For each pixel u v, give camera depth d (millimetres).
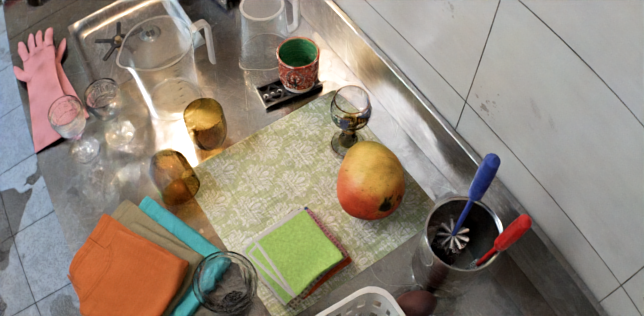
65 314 1633
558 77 663
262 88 1133
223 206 991
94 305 859
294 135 1077
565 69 644
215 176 1024
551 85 682
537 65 689
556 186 767
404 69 1006
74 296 1671
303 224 938
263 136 1074
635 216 630
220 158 1045
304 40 1091
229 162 1041
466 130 920
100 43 1251
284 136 1075
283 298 885
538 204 828
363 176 904
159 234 940
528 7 650
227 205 992
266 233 932
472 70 825
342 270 931
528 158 800
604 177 662
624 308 715
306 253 913
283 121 1094
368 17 1027
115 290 871
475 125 888
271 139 1071
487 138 876
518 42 701
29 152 1975
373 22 1020
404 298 853
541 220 839
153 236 928
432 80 941
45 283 1687
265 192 1008
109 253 920
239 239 957
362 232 970
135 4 1317
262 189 1012
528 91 730
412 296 852
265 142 1067
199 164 1037
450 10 799
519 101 759
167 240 924
